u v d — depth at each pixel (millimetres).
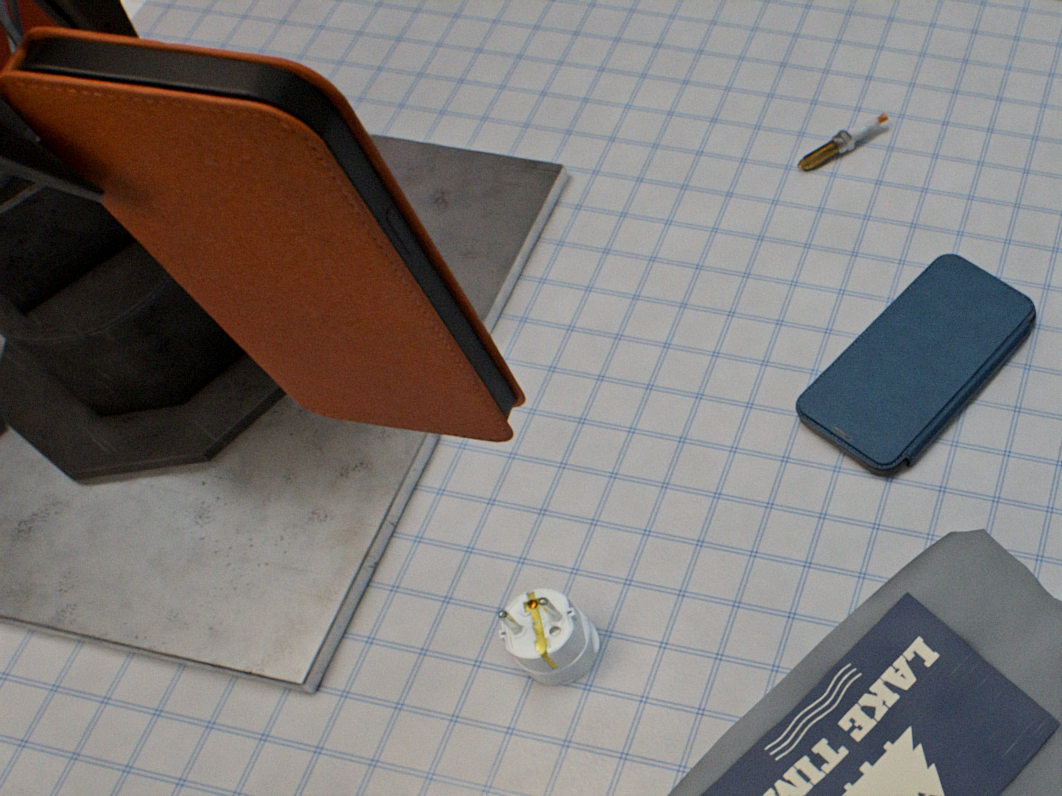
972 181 797
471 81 836
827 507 683
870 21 867
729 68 844
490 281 736
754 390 718
